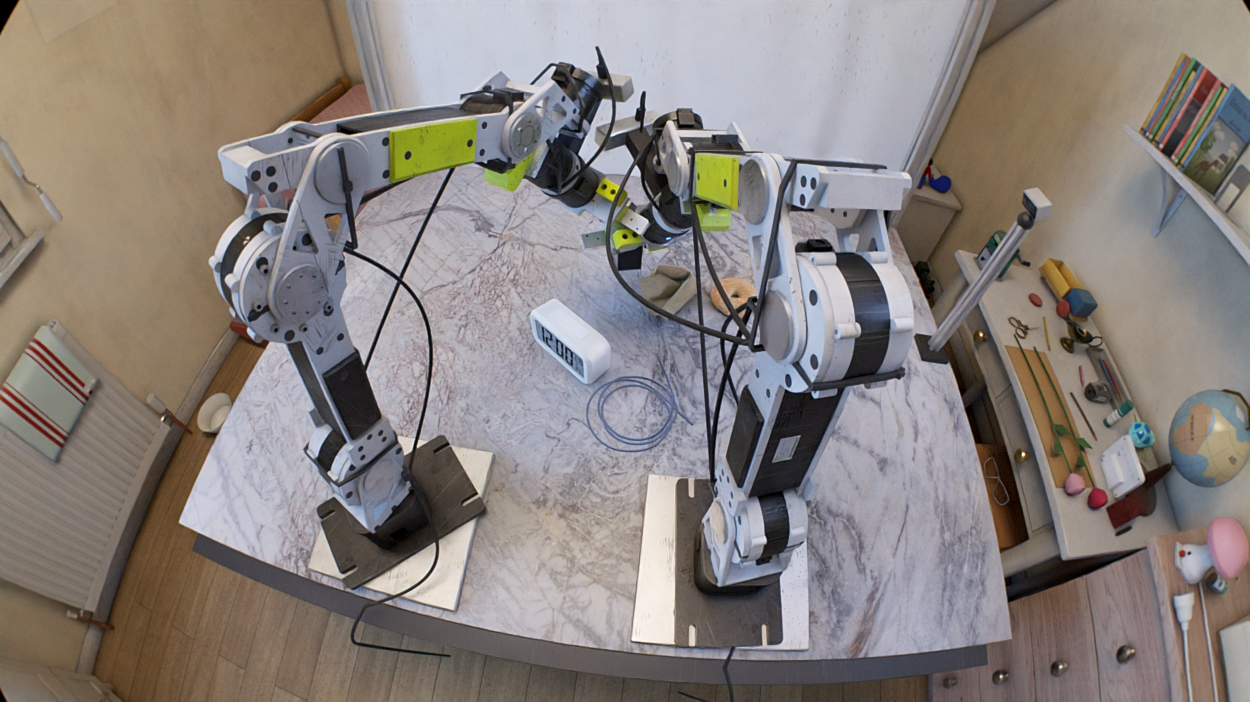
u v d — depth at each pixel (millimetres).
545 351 721
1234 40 339
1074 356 877
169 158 1058
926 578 523
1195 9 415
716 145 415
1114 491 647
